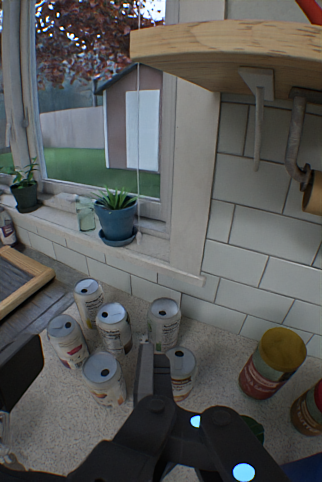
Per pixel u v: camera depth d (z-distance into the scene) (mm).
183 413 57
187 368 303
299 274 350
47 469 219
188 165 353
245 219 357
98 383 275
